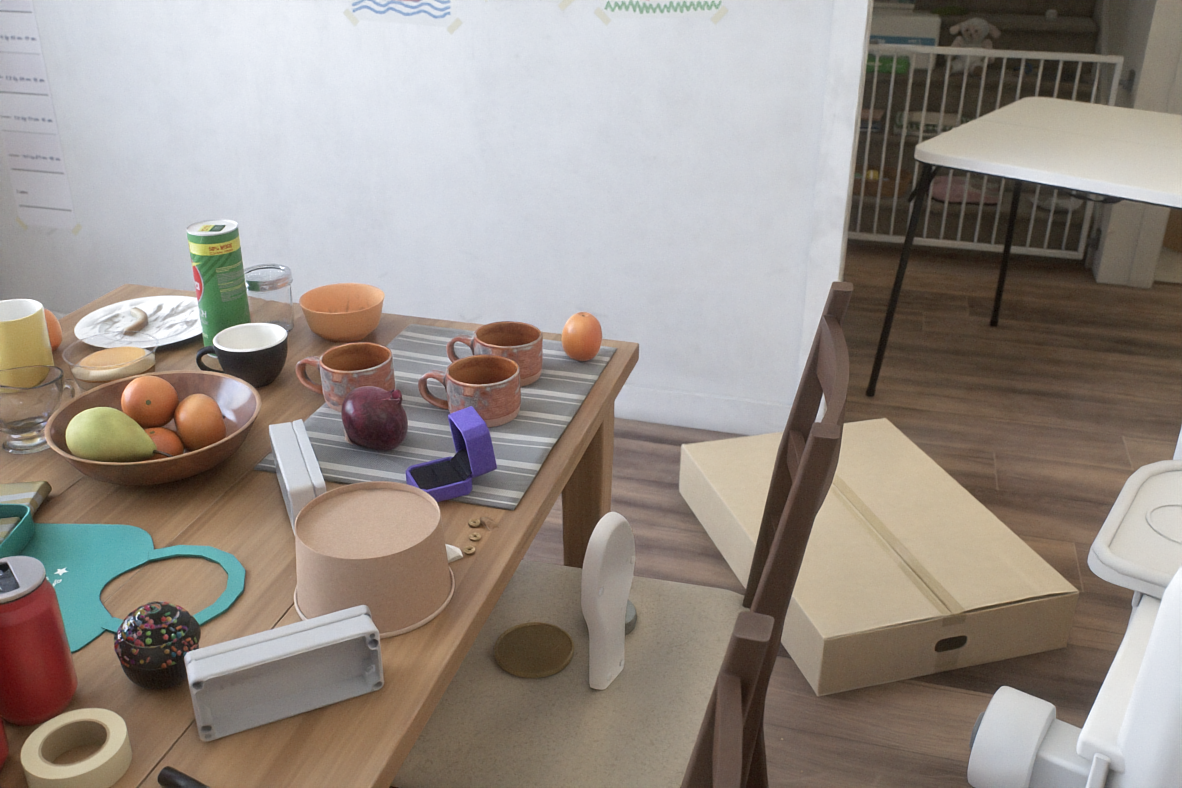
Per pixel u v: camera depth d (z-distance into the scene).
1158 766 0.859
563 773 1.231
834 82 2.497
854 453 2.581
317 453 1.297
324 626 0.917
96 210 3.206
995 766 1.054
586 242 2.837
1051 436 2.936
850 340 3.497
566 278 2.895
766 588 1.048
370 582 0.981
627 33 2.588
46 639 0.877
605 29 2.598
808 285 2.712
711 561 2.417
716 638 1.438
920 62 4.567
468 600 1.053
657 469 2.770
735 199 2.685
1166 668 0.818
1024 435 2.940
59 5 2.958
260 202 3.047
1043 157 2.697
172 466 1.179
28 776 0.827
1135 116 3.116
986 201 4.160
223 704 0.903
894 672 2.063
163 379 1.255
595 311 2.913
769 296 2.766
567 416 1.384
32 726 0.899
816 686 2.033
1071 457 2.836
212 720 0.900
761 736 1.599
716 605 1.501
